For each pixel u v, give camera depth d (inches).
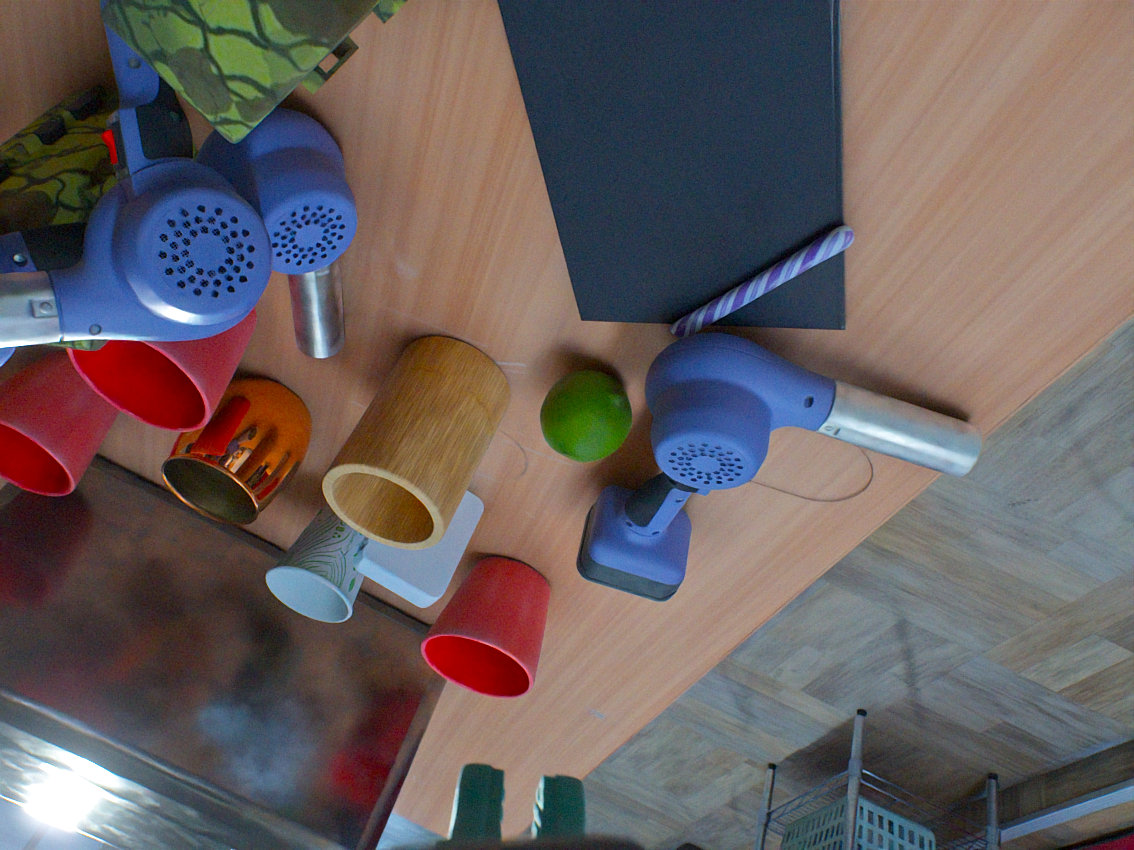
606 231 22.62
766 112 19.30
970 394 23.24
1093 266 19.96
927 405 23.89
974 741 91.55
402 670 38.84
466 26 20.43
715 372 22.13
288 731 35.42
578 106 20.51
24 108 26.32
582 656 38.72
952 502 69.91
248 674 36.03
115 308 18.84
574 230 22.90
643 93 19.83
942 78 18.19
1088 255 19.82
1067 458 63.77
